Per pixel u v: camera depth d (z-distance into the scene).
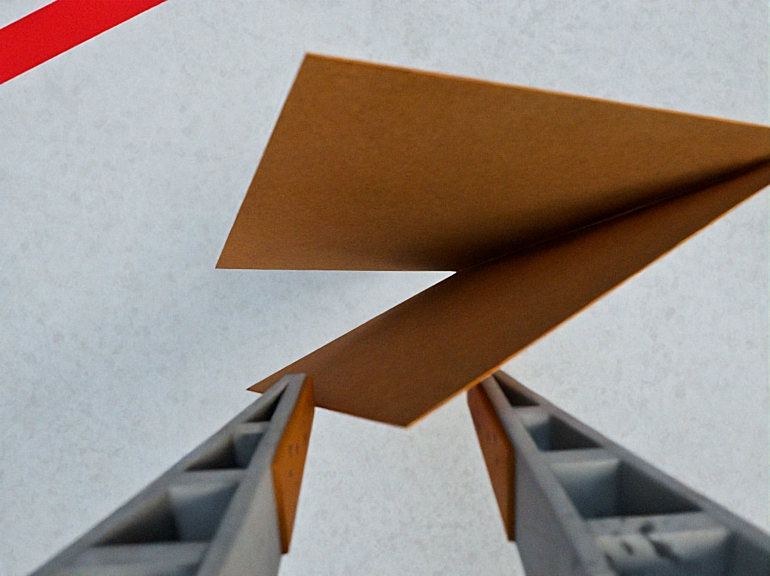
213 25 0.357
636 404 0.348
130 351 0.348
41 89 0.355
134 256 0.351
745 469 0.346
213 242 0.351
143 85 0.356
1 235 0.351
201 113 0.355
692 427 0.347
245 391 0.348
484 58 0.357
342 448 0.346
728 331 0.350
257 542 0.060
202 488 0.064
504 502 0.073
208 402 0.347
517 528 0.070
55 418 0.347
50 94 0.355
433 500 0.345
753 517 0.345
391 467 0.346
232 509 0.058
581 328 0.349
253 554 0.058
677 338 0.349
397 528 0.344
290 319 0.349
